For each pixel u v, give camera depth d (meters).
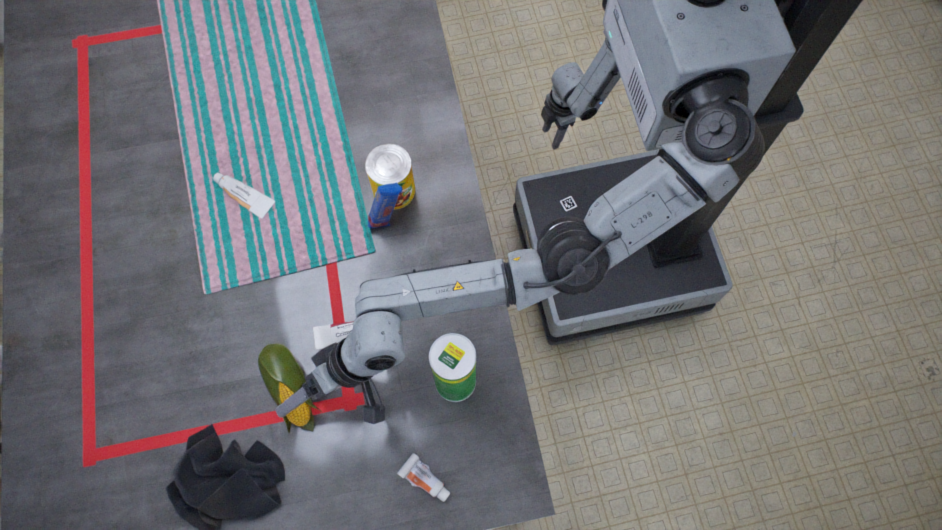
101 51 1.479
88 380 1.257
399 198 1.318
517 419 1.225
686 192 1.003
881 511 1.858
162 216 1.357
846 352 1.994
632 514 1.863
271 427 1.226
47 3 1.520
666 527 1.852
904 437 1.917
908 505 1.862
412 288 1.068
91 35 1.492
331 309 1.293
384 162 1.275
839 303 2.039
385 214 1.296
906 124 2.222
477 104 2.266
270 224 1.344
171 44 1.478
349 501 1.186
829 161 2.185
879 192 2.149
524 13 2.376
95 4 1.518
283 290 1.306
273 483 1.189
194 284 1.312
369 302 1.059
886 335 2.008
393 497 1.187
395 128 1.412
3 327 1.291
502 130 2.235
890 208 2.132
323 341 1.272
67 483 1.201
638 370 1.985
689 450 1.914
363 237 1.333
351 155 1.389
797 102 1.243
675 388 1.968
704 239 1.844
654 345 2.007
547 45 2.334
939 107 2.240
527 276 1.052
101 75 1.460
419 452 1.210
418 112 1.423
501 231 2.125
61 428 1.231
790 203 2.141
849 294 2.048
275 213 1.351
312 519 1.177
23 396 1.250
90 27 1.499
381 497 1.187
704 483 1.886
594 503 1.873
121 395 1.248
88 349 1.275
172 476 1.203
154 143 1.408
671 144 1.017
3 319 1.296
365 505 1.183
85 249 1.337
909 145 2.198
